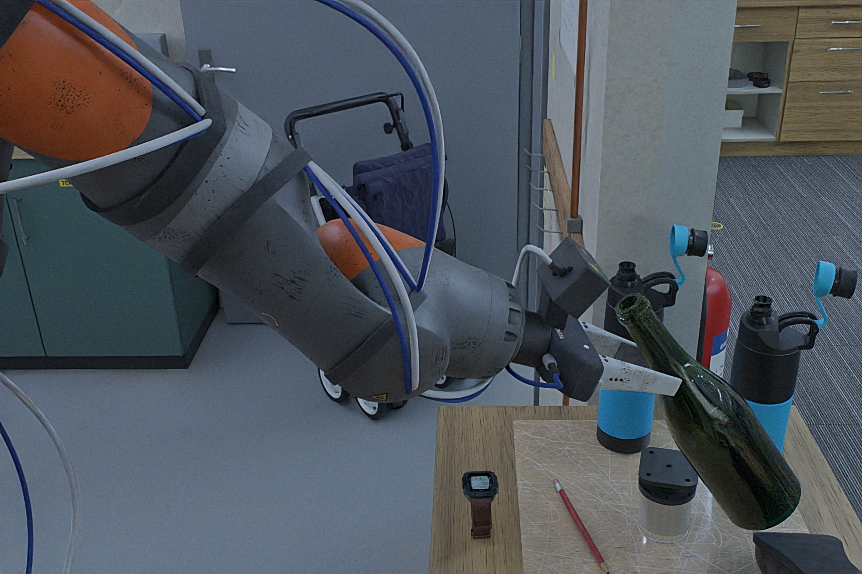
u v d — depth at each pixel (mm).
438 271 811
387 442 2966
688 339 1317
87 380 3356
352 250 800
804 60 5007
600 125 1207
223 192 698
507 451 1275
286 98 3268
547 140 1864
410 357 769
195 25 3171
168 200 683
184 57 3376
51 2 583
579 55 1308
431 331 769
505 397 3177
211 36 3185
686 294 1286
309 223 736
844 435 2927
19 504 2746
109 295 3225
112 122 633
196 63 3230
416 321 763
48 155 635
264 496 2745
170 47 3361
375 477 2809
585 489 1195
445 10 3102
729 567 1065
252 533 2603
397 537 2571
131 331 3287
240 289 743
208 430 3055
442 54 3168
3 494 2790
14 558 2541
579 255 849
